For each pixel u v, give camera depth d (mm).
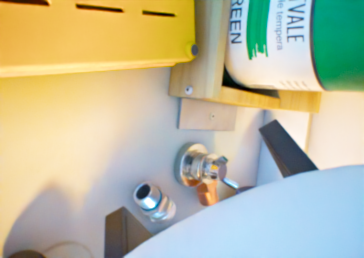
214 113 369
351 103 409
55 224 242
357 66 244
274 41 270
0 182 210
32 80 217
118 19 207
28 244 228
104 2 198
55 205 240
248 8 279
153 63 237
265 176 460
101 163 266
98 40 198
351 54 240
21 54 166
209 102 359
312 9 246
